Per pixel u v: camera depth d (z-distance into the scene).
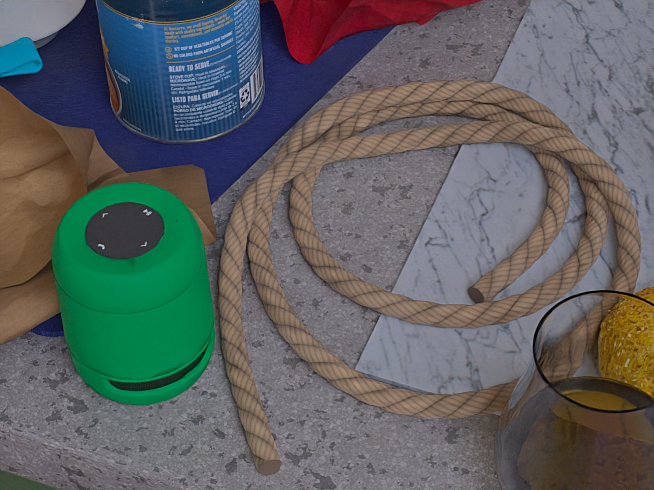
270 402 0.745
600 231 0.800
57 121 0.877
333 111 0.851
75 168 0.840
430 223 0.820
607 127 0.867
